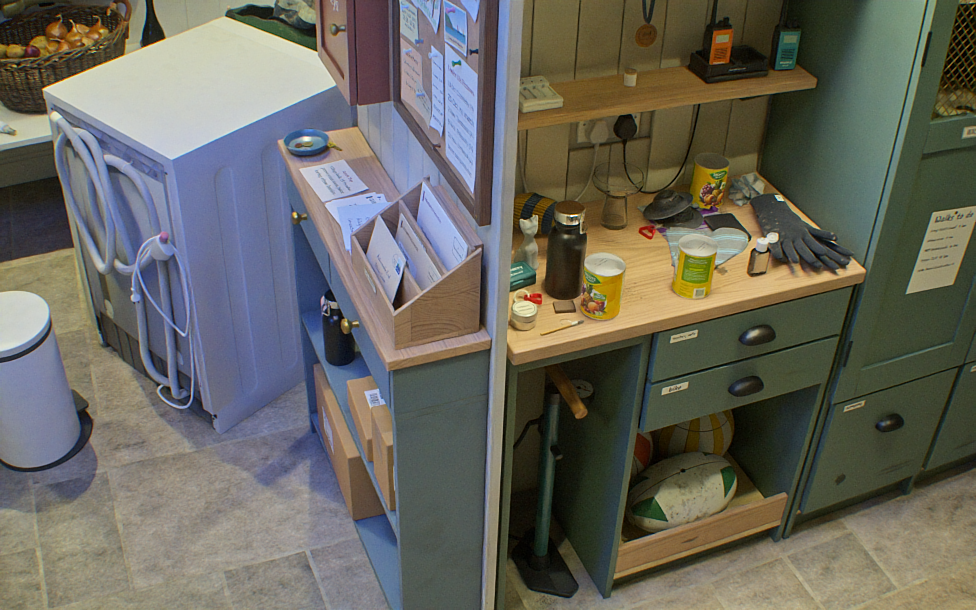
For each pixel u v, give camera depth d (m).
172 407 3.095
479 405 2.049
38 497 2.784
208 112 2.666
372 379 2.482
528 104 2.048
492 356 1.977
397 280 1.942
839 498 2.733
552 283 2.103
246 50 2.969
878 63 2.070
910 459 2.767
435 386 1.979
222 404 2.969
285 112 2.701
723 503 2.612
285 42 3.019
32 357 2.670
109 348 3.292
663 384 2.198
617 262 2.044
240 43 3.007
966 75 2.375
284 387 3.155
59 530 2.698
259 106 2.696
